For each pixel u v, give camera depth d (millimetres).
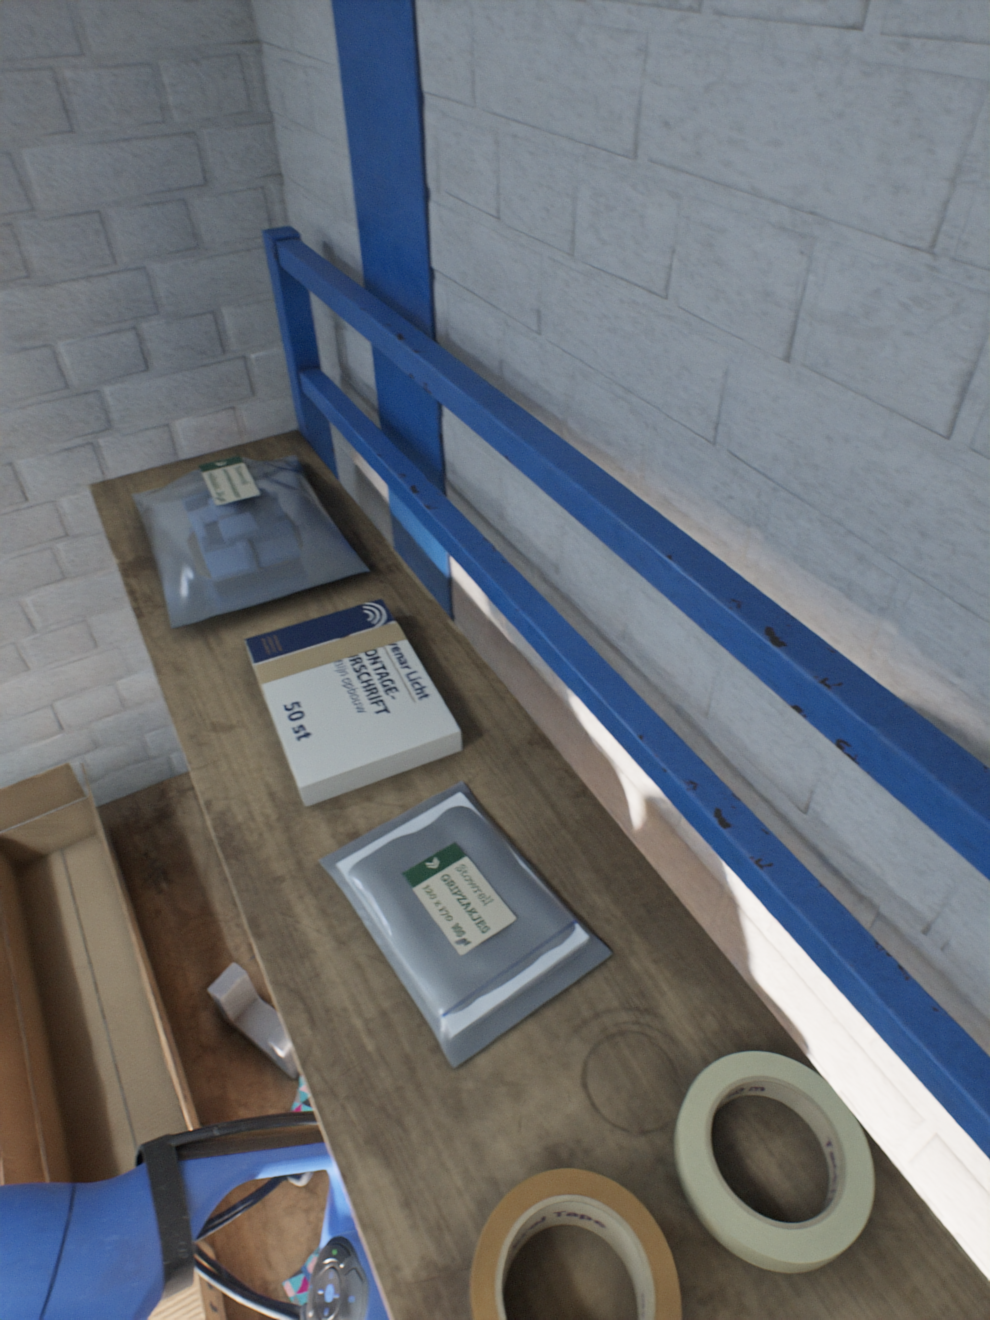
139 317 1151
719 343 509
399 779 732
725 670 622
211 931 1314
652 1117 523
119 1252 594
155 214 1085
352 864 654
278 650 820
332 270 929
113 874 1186
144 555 993
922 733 400
